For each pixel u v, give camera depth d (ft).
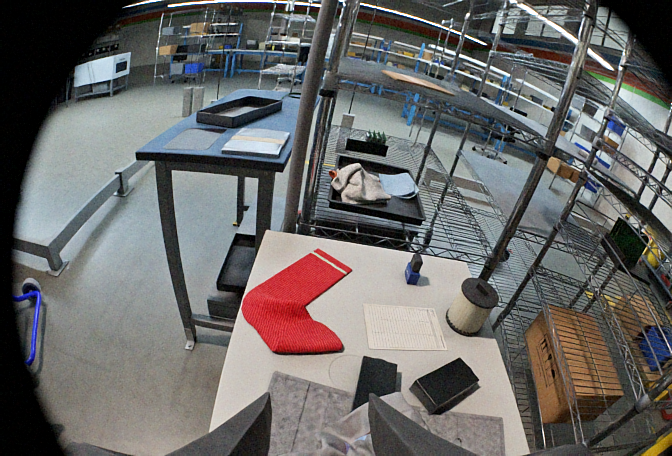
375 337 1.822
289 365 1.552
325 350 1.644
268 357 1.555
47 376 2.547
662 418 4.344
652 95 9.759
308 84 1.793
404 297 2.142
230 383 1.380
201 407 3.357
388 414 0.320
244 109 3.514
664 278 8.975
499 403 1.619
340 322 1.854
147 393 3.200
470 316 1.906
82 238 4.777
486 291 1.870
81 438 2.257
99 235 5.005
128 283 4.410
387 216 3.117
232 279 4.046
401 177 3.898
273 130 2.910
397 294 2.149
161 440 2.813
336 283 2.098
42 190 5.514
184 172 7.630
